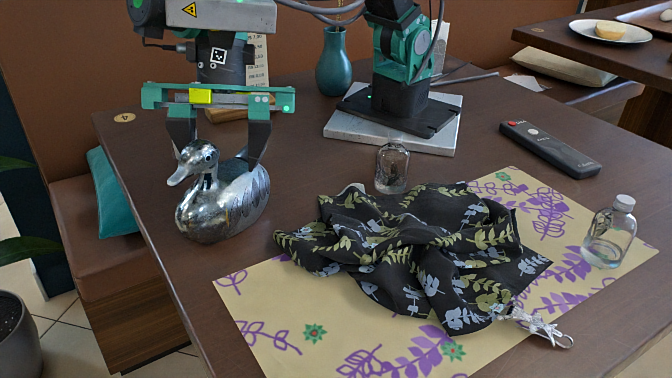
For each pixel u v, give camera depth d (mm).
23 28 993
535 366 432
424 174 692
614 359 440
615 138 799
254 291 496
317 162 712
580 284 517
